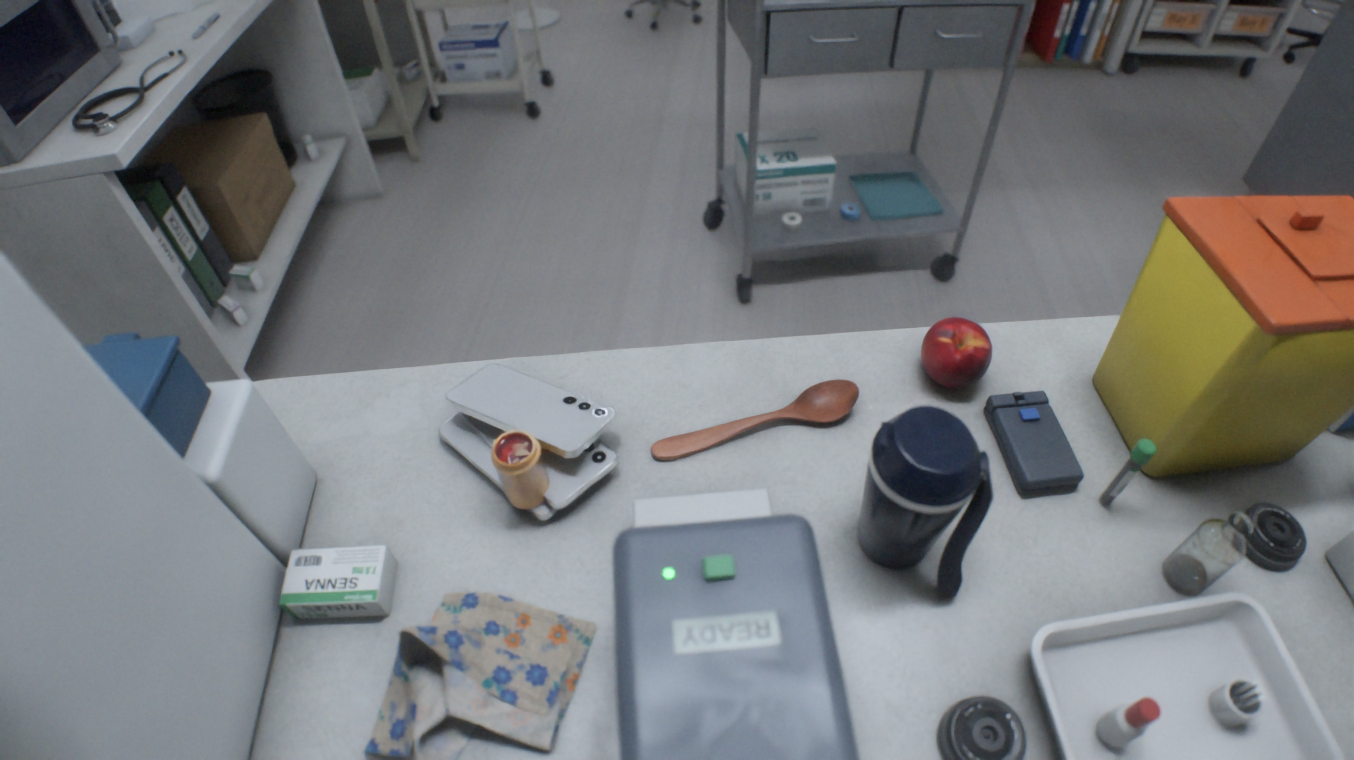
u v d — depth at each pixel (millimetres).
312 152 2186
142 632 371
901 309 2037
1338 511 562
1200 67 3158
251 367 1971
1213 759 438
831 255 2201
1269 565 528
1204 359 500
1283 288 449
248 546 496
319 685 501
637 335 1997
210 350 1446
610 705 492
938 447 464
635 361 708
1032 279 2114
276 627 522
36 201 1117
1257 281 454
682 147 2639
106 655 340
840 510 591
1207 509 572
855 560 561
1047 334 717
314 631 530
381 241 2334
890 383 679
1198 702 464
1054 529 569
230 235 1794
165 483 408
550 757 469
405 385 697
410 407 678
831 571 555
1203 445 552
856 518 586
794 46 1479
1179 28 2891
